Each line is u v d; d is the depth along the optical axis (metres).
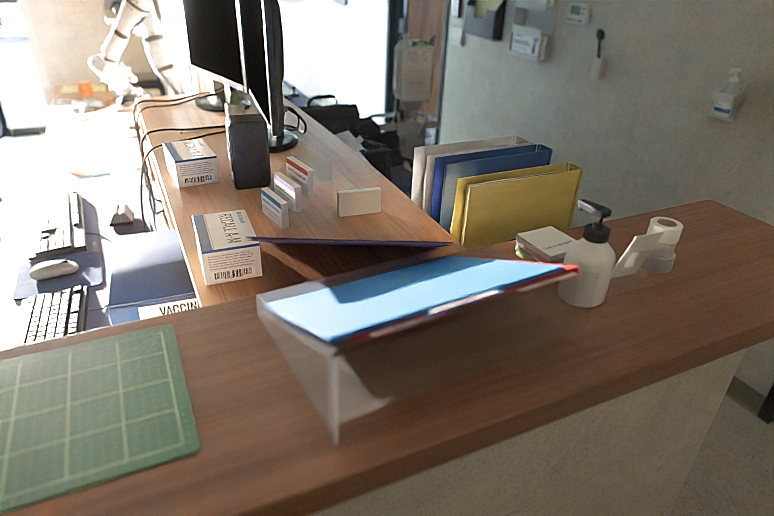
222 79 1.749
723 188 2.297
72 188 2.342
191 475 0.501
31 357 0.629
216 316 0.713
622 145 2.725
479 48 3.624
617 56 2.652
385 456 0.528
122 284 0.960
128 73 2.522
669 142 2.485
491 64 3.542
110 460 0.510
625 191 2.761
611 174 2.822
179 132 1.530
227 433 0.545
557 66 3.021
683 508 1.939
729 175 2.264
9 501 0.470
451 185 1.106
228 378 0.614
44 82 3.986
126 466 0.505
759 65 2.079
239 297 0.846
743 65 2.132
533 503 0.984
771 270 0.872
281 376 0.620
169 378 0.607
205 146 1.264
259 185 1.214
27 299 1.332
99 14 3.939
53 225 1.648
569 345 0.687
